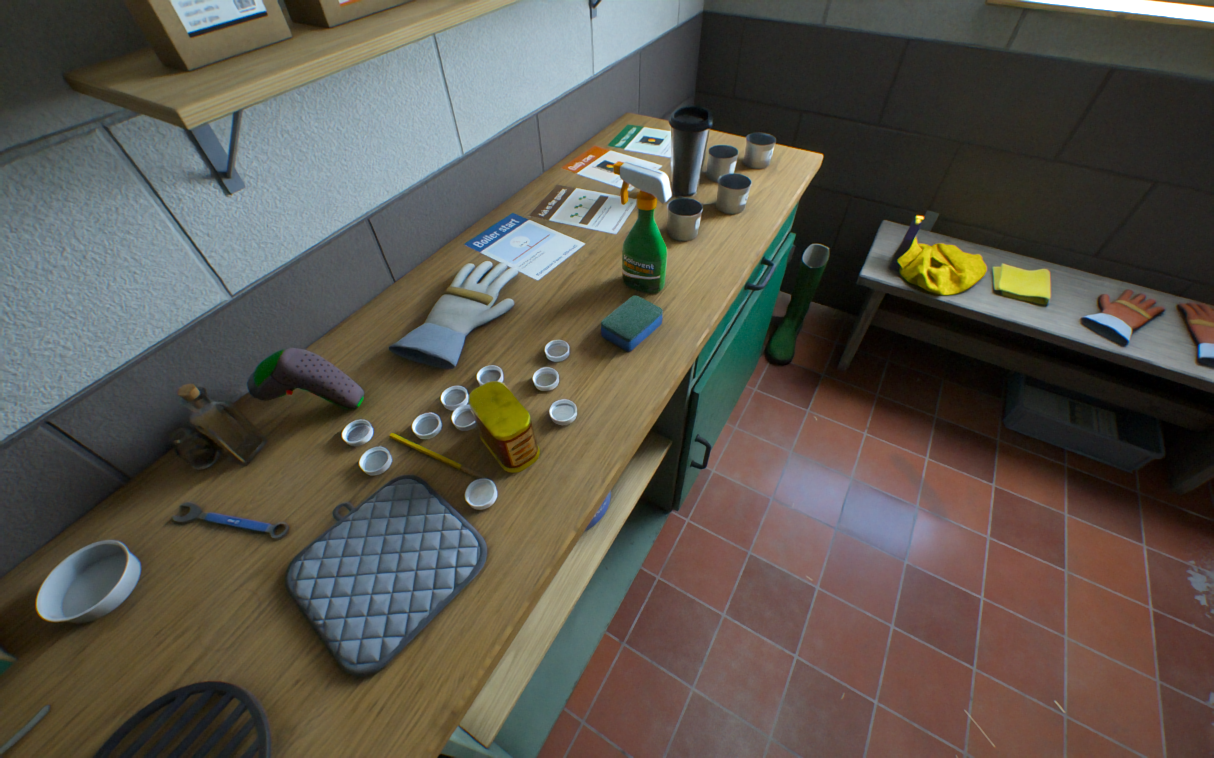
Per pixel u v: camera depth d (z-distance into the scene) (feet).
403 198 2.998
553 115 3.921
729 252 3.283
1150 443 5.166
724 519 5.043
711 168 3.842
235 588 1.928
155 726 1.589
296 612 1.865
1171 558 4.669
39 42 1.562
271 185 2.329
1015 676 4.080
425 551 1.970
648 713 3.982
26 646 1.805
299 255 2.575
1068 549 4.753
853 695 4.026
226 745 1.553
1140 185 4.539
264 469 2.279
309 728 1.626
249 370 2.571
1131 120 4.292
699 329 2.812
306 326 2.760
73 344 1.919
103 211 1.851
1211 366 4.296
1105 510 5.000
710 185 3.863
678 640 4.325
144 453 2.284
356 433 2.379
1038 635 4.274
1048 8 4.087
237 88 1.478
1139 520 4.922
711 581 4.646
